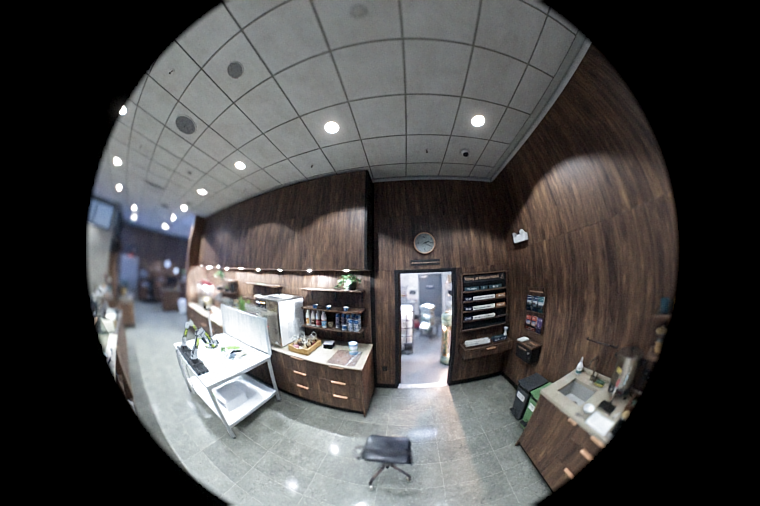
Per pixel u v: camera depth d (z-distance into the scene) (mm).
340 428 1110
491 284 2122
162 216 1955
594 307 518
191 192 1762
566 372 595
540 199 1284
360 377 1484
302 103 1057
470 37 345
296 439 778
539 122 875
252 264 2365
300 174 2333
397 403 1647
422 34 424
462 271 2238
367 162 2219
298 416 1168
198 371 585
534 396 685
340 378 1505
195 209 2461
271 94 826
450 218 2394
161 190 1092
